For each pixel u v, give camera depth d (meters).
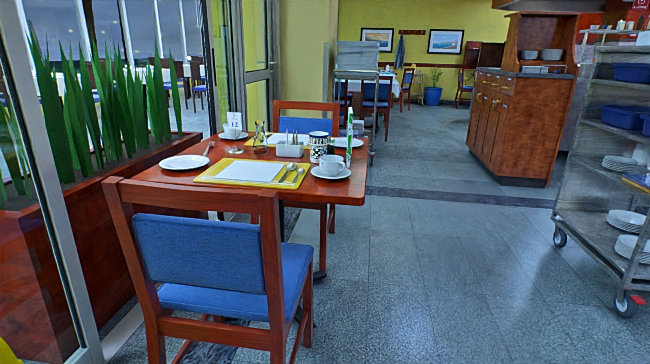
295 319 1.580
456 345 1.492
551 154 3.172
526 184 3.303
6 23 0.906
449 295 1.801
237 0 2.348
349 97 5.696
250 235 0.812
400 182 3.348
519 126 3.128
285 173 1.231
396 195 3.041
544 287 1.883
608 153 2.128
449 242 2.307
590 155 2.146
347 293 1.795
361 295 1.783
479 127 3.941
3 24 0.898
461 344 1.498
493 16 7.829
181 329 0.993
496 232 2.454
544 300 1.783
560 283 1.920
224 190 0.770
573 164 2.178
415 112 7.304
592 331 1.588
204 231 0.827
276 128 2.164
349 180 1.216
